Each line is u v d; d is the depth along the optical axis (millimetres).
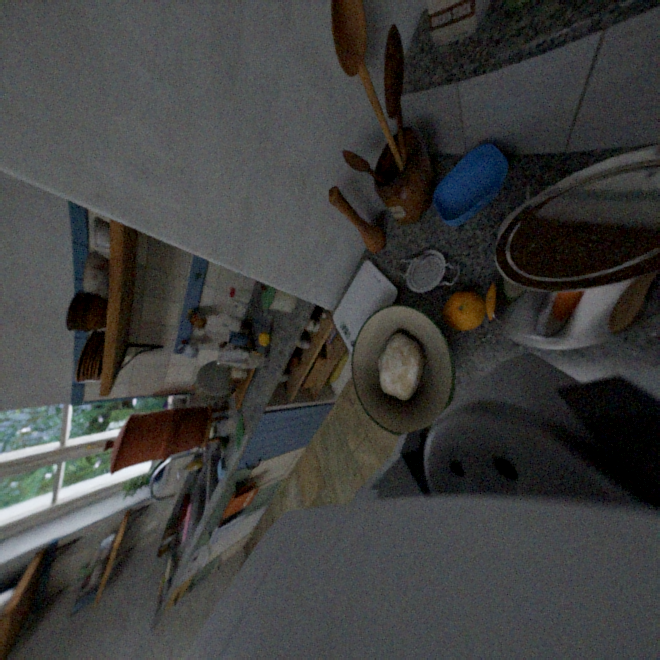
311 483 1896
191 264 1014
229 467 1325
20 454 1383
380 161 435
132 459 1163
